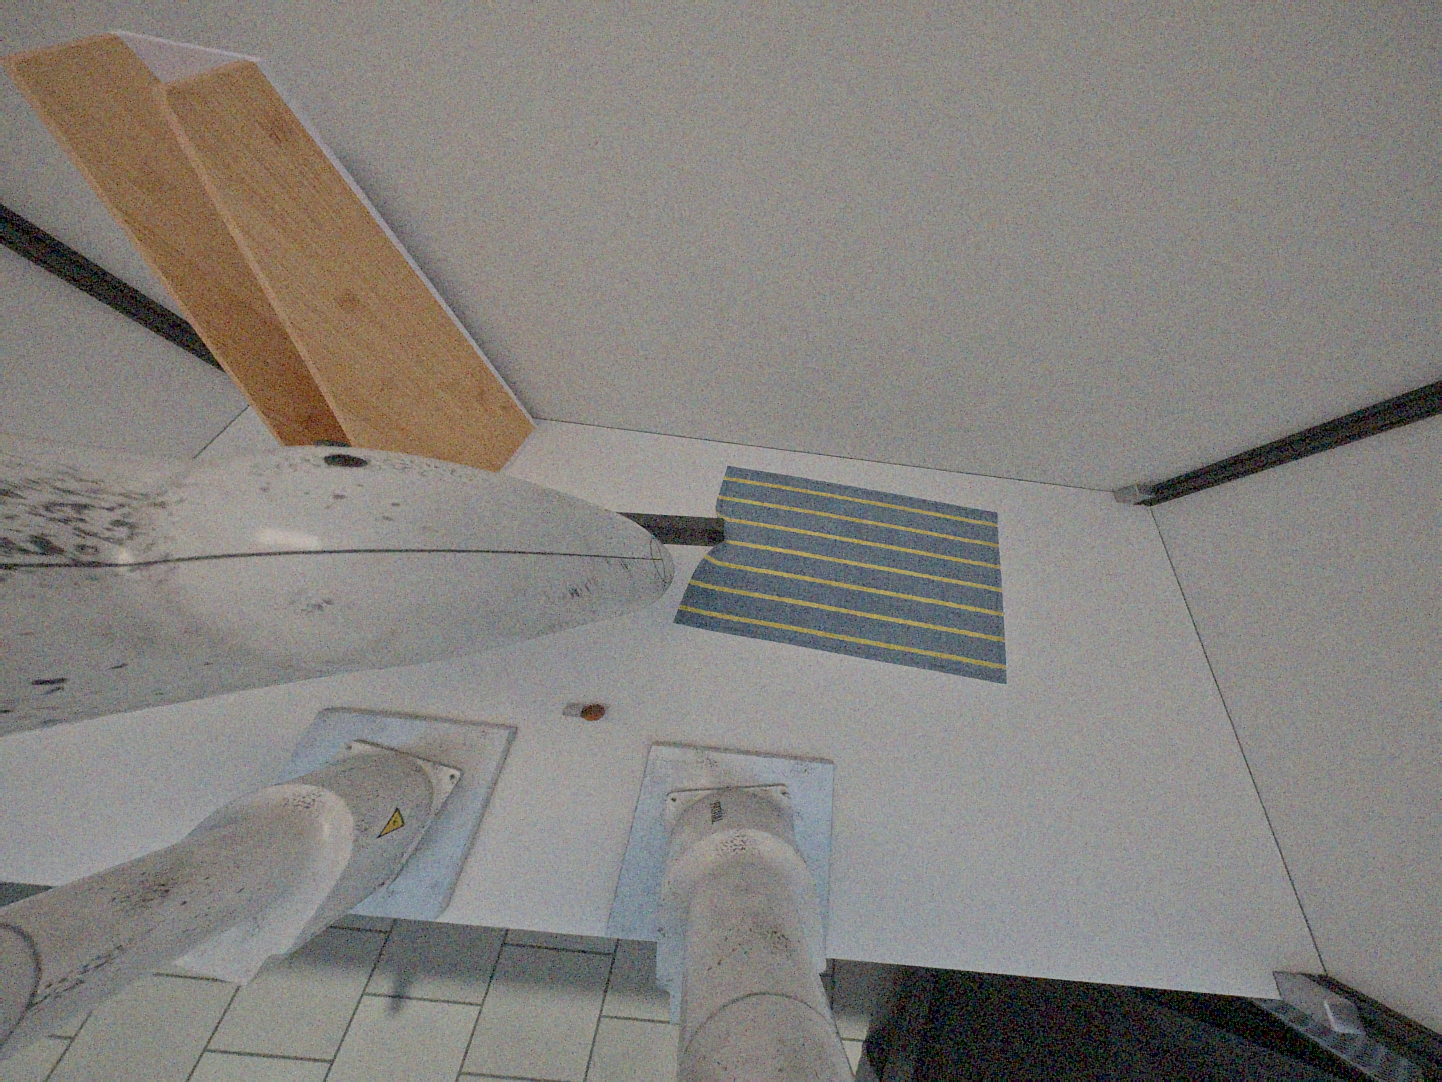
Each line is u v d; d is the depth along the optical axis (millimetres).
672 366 368
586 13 165
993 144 191
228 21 179
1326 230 210
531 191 234
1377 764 296
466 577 70
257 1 172
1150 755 361
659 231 249
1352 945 291
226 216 185
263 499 53
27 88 163
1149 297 255
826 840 302
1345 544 334
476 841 295
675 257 264
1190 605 433
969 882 308
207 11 176
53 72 166
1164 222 214
